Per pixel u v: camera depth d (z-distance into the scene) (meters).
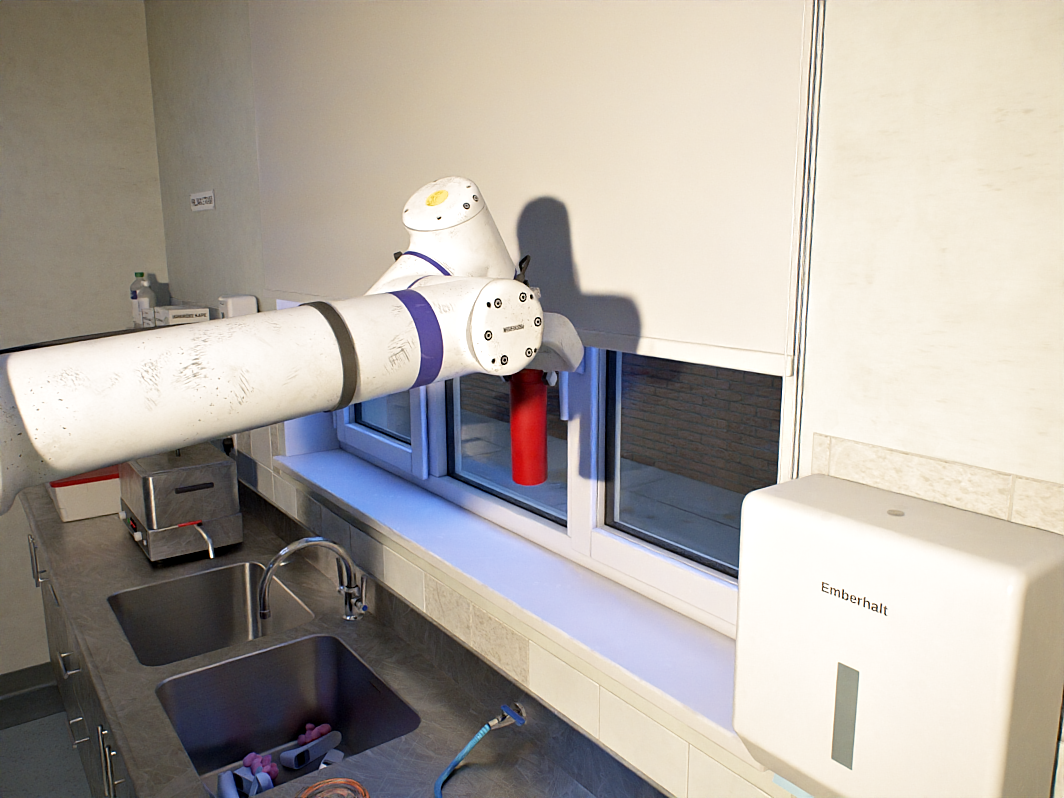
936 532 0.757
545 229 1.303
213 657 1.851
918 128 0.824
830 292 0.926
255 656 1.873
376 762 1.474
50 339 3.240
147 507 2.346
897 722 0.762
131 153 3.313
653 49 1.075
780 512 0.846
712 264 1.035
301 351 0.682
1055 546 0.721
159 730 1.574
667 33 1.052
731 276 1.012
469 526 1.881
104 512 2.818
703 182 1.031
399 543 1.841
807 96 0.900
